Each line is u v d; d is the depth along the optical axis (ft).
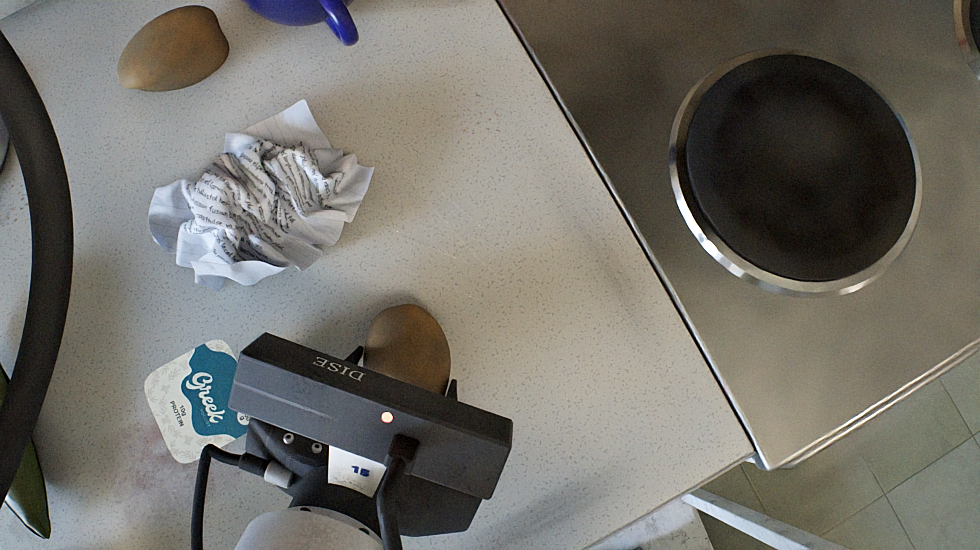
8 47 0.306
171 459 1.394
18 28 1.628
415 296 1.469
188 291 1.474
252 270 1.379
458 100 1.570
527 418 1.411
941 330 1.445
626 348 1.442
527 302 1.465
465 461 0.883
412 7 1.626
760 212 1.470
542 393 1.422
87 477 1.386
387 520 0.730
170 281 1.479
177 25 1.446
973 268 1.476
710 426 1.405
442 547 1.355
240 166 1.385
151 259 1.491
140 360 1.441
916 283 1.469
